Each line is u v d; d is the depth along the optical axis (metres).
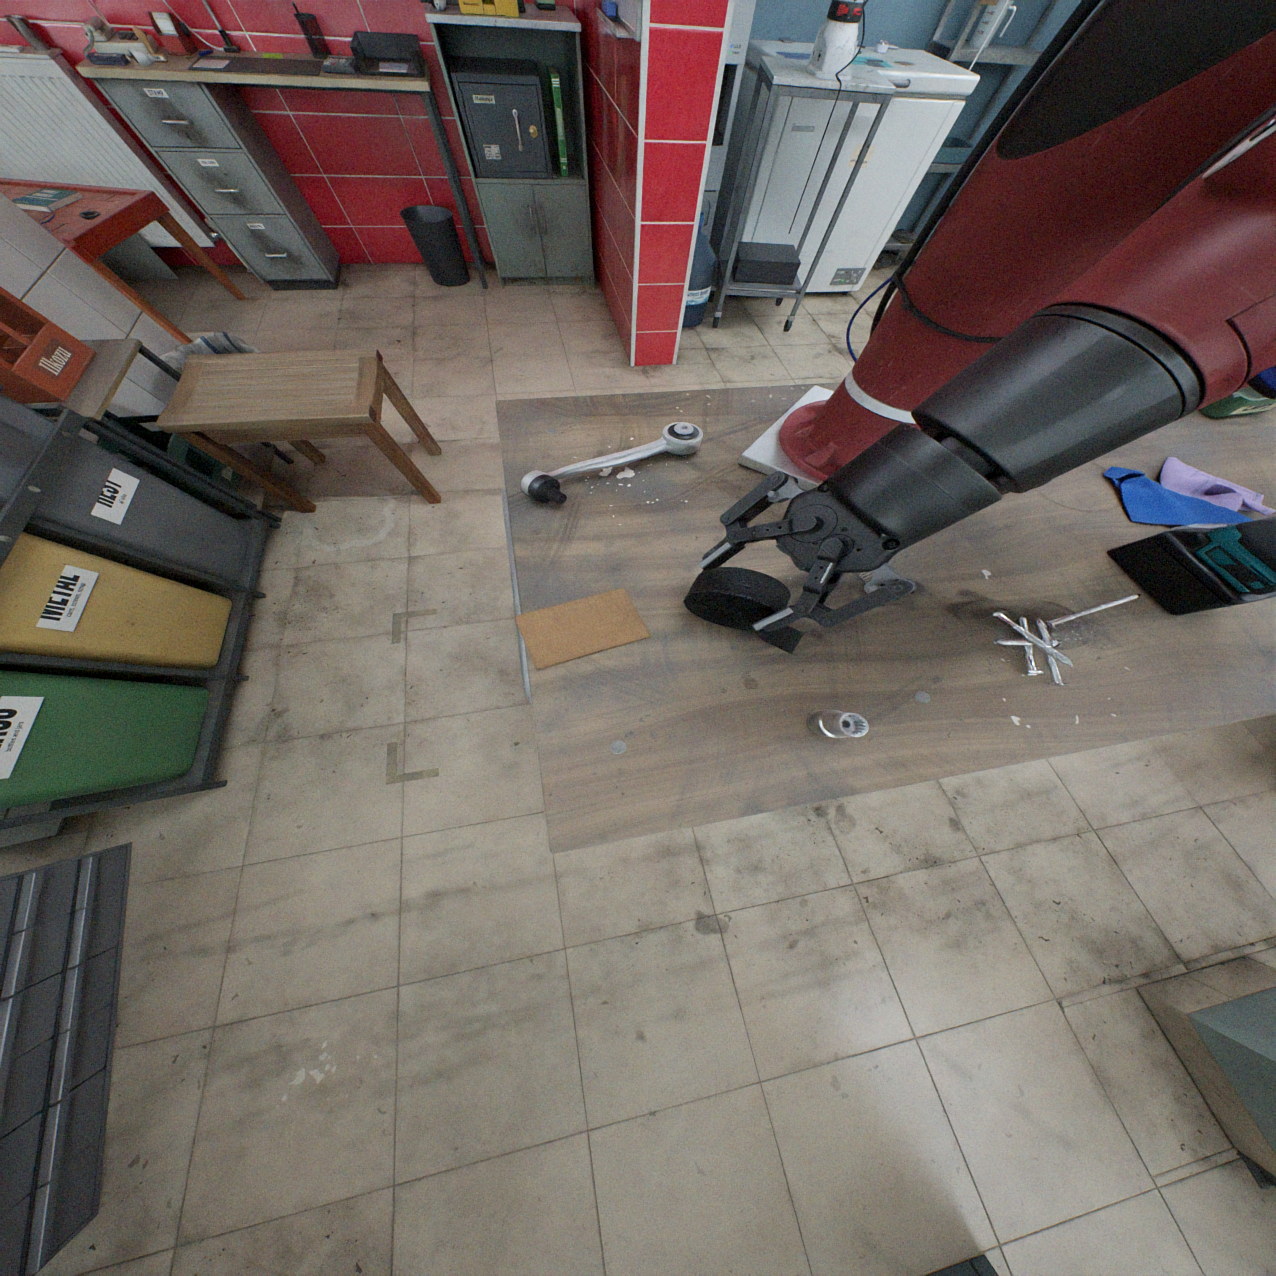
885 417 0.356
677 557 0.387
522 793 1.017
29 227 1.123
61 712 0.737
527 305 2.089
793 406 0.478
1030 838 1.033
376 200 1.947
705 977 0.869
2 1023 0.663
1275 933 0.966
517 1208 0.708
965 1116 0.792
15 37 1.392
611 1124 0.762
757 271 1.855
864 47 1.614
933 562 0.402
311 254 1.882
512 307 2.072
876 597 0.211
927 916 0.943
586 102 1.643
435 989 0.836
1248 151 0.092
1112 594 0.396
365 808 0.982
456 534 1.381
